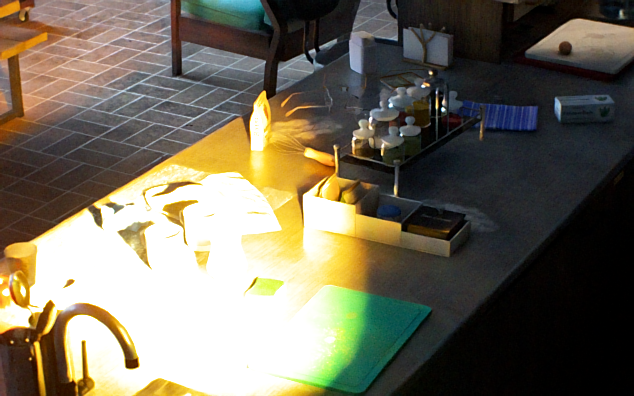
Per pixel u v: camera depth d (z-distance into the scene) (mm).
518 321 3608
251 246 3589
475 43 4801
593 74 4619
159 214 3760
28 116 6900
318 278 3431
